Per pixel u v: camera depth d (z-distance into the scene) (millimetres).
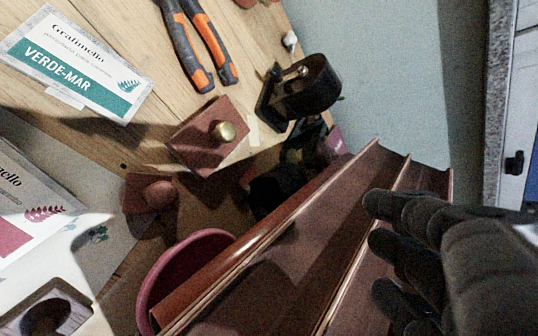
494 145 380
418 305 80
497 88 319
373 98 455
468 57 330
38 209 153
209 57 276
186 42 228
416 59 365
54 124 170
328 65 268
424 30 332
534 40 330
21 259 155
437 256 72
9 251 143
